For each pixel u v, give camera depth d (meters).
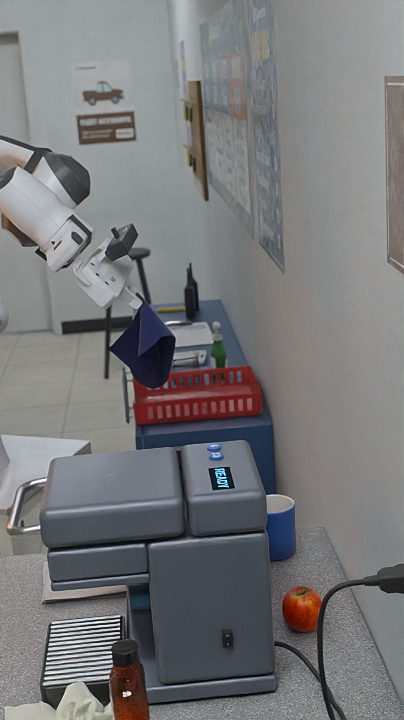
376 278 1.258
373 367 1.319
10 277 7.044
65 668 1.376
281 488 2.472
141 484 1.312
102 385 5.795
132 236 1.698
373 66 1.179
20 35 6.436
